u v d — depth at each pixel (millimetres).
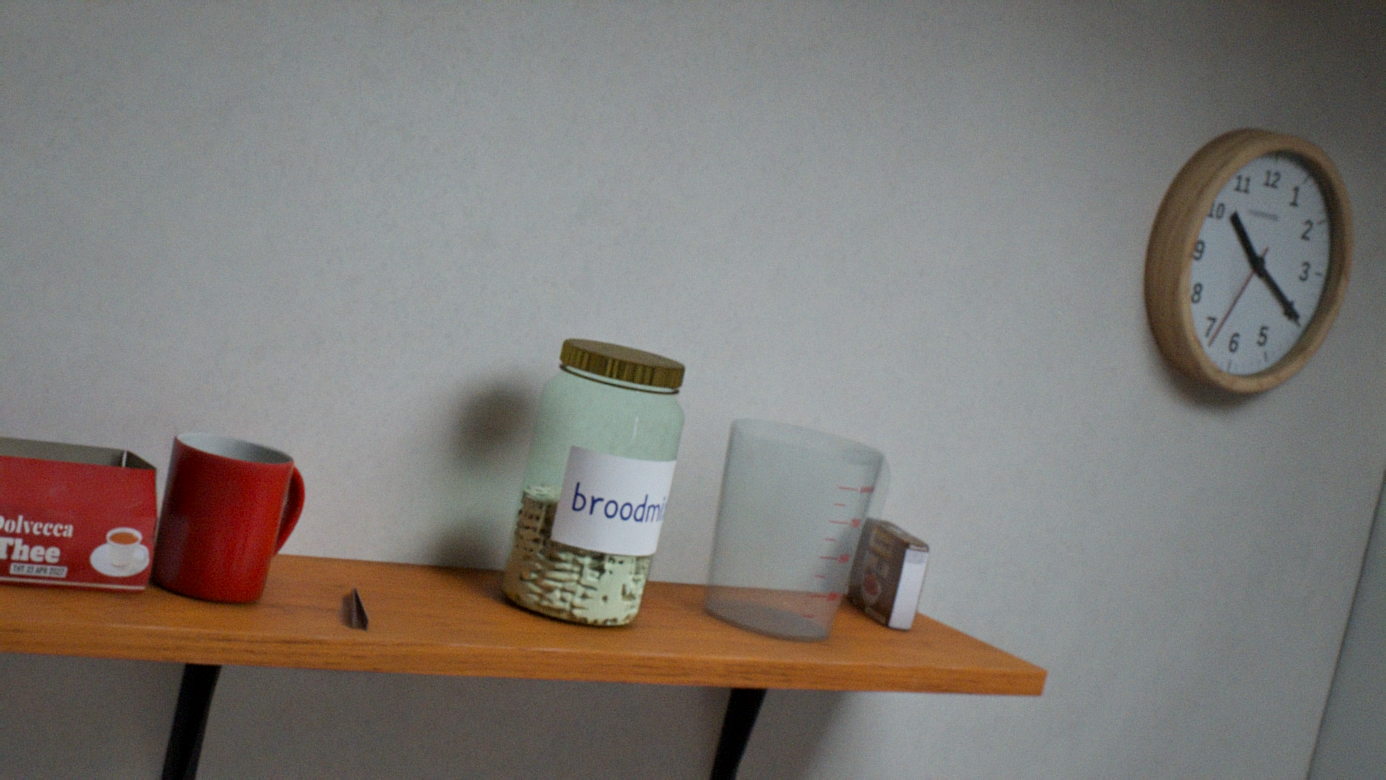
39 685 1660
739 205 1887
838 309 1955
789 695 2002
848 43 1913
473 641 1596
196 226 1660
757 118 1881
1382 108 2256
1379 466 2347
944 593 2071
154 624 1473
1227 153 2108
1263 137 2118
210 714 1731
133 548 1528
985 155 2006
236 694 1739
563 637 1658
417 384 1769
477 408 1798
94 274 1628
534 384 1820
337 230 1714
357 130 1708
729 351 1906
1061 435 2109
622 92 1814
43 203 1602
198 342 1676
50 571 1502
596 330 1839
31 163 1593
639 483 1691
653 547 1719
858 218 1949
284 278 1700
